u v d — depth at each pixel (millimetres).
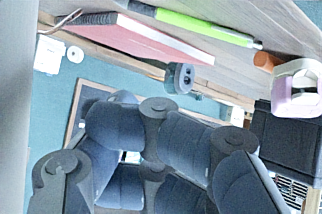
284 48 331
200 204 137
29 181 1964
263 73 504
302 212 4669
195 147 128
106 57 1877
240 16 274
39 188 117
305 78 348
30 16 170
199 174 128
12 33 153
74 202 112
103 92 2229
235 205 105
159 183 145
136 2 315
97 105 142
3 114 150
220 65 550
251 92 811
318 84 343
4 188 154
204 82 2338
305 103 344
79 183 120
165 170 151
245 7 250
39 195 114
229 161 117
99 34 499
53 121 2032
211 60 475
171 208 141
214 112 3068
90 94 2164
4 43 148
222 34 316
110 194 147
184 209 138
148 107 142
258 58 365
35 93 1944
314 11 155
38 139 1979
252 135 130
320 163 787
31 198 117
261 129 886
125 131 138
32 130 1950
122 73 2344
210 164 126
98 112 140
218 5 264
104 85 2220
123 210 2322
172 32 411
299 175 802
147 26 407
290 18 245
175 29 390
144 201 149
